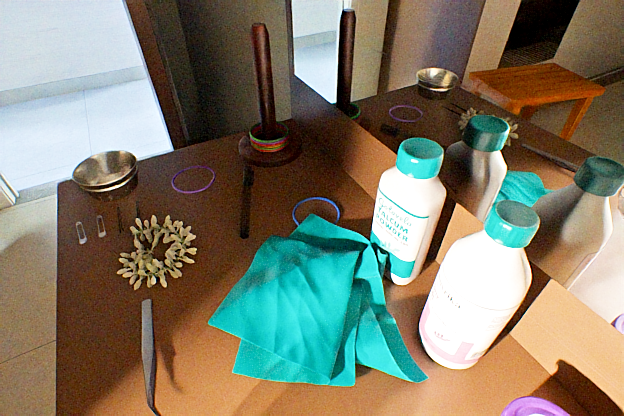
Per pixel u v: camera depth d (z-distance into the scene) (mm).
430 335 316
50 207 1604
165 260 385
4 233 1485
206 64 1321
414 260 362
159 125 2150
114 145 1986
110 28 2398
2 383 1035
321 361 315
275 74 737
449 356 310
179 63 1603
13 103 2370
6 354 1100
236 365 324
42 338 1138
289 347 338
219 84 1236
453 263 264
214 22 1029
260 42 473
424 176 303
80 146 1980
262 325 353
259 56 485
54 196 1661
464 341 287
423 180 309
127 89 2535
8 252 1407
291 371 323
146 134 2073
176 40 1541
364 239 412
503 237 229
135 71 2619
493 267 242
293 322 355
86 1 2253
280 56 683
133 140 2024
